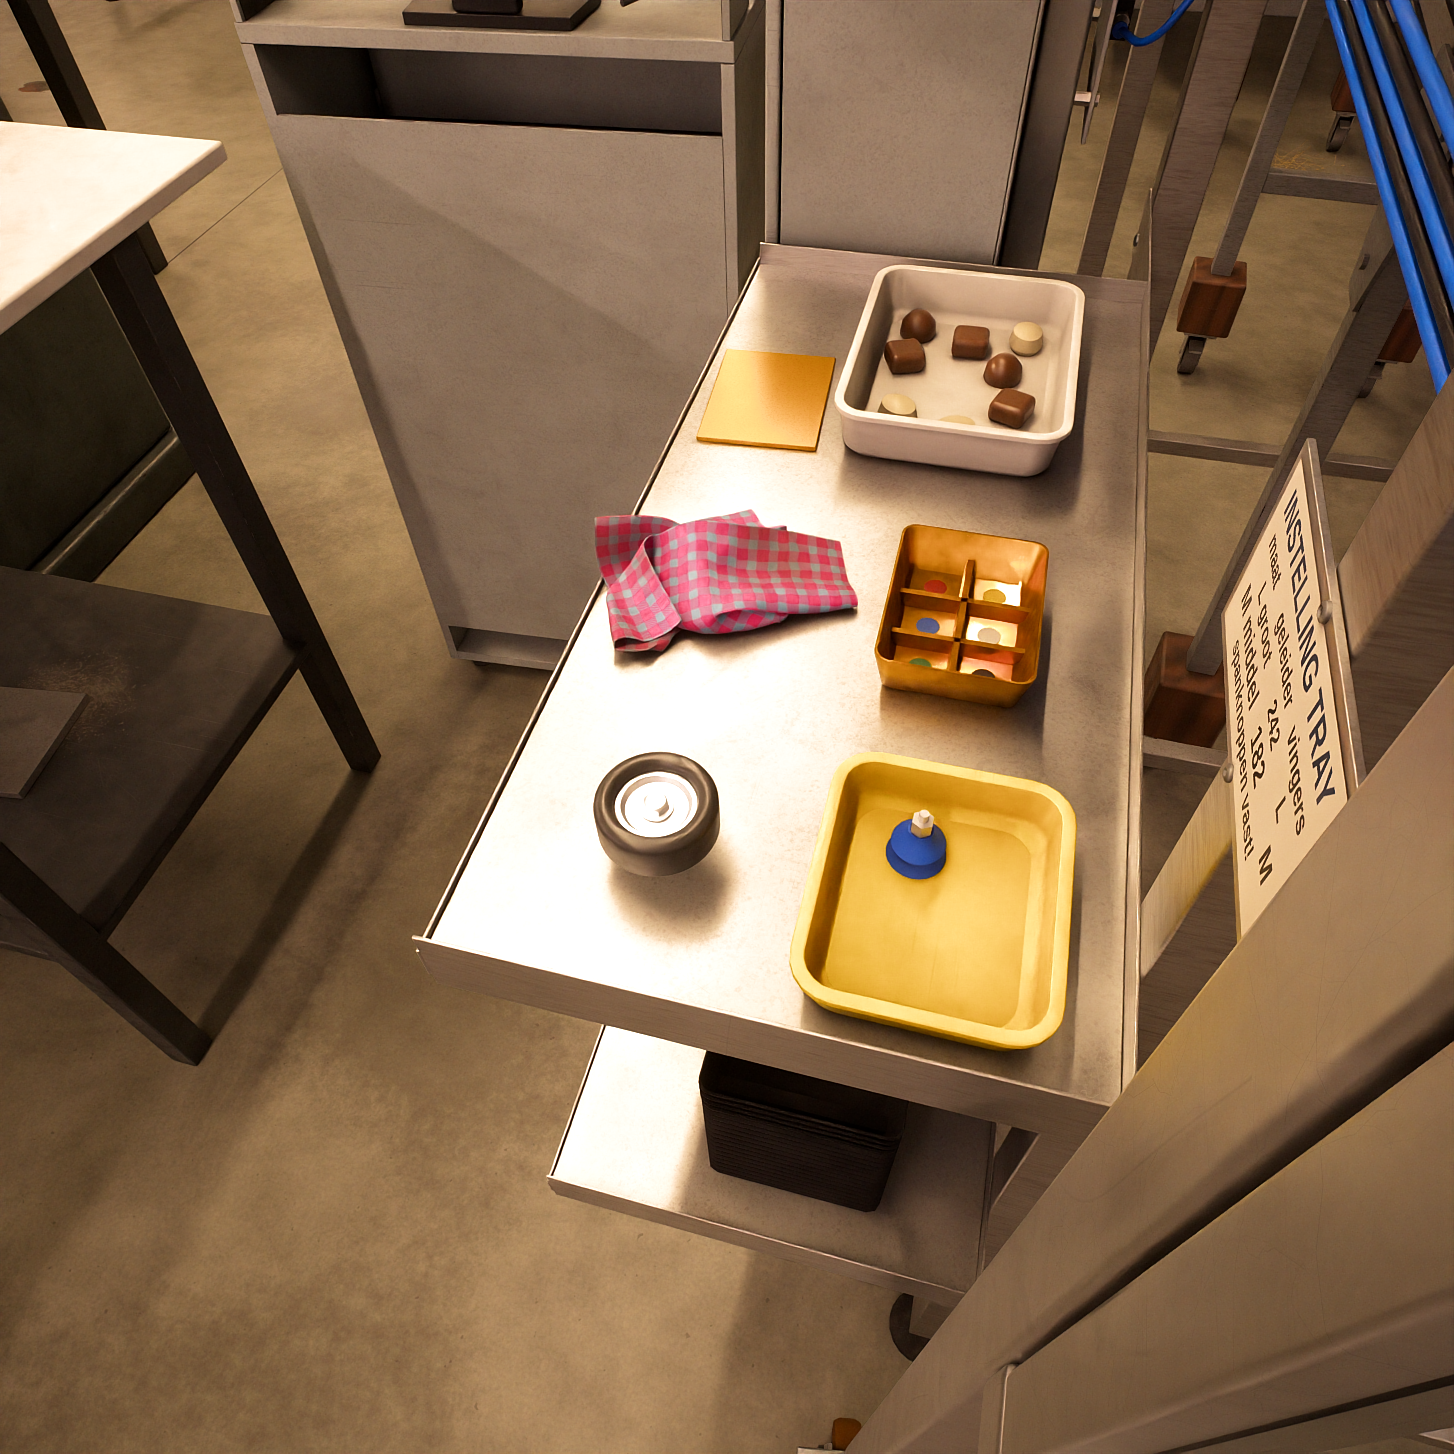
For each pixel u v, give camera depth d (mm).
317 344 2597
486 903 503
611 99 1288
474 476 1510
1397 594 270
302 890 1597
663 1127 806
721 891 504
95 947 1196
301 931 1552
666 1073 833
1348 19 478
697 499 694
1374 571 284
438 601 1741
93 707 1419
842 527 672
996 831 517
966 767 547
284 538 2127
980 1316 368
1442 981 113
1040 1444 247
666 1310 1222
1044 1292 274
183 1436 1156
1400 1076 126
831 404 759
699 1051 844
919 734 562
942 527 669
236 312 2707
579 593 1660
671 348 1286
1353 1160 123
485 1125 1363
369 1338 1212
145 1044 1447
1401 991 120
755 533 632
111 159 1068
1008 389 730
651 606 612
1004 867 504
